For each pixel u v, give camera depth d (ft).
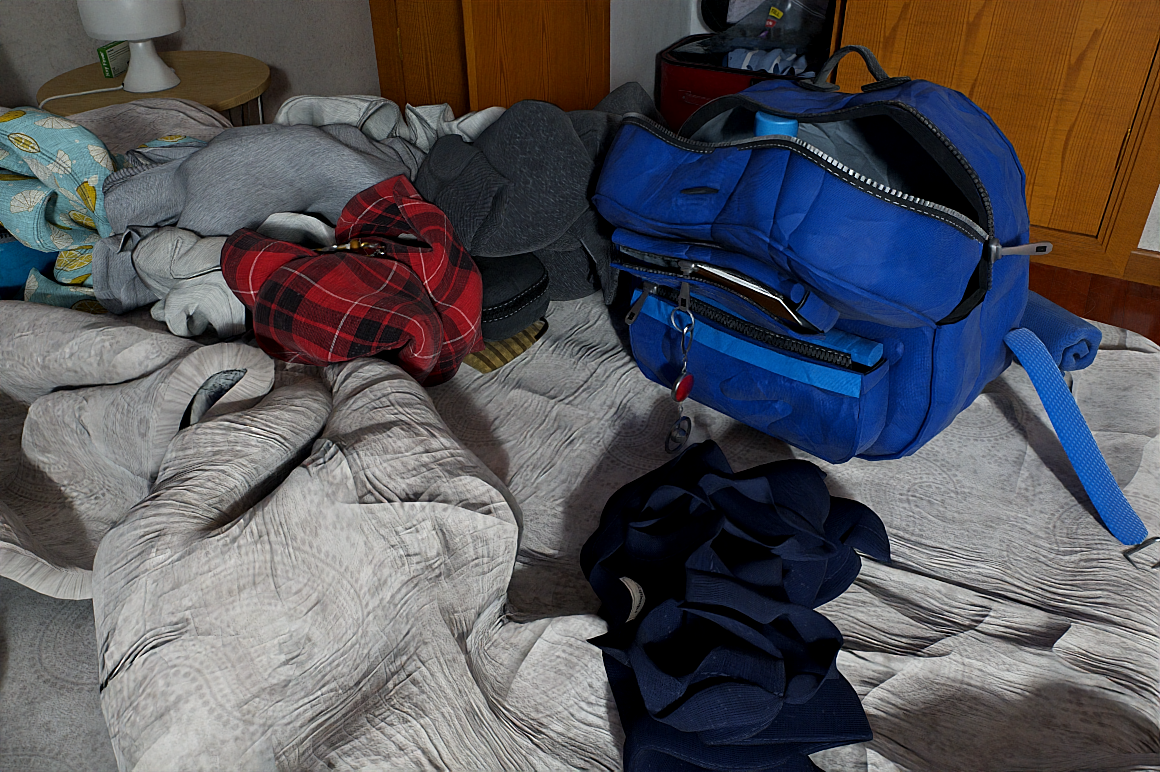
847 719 1.527
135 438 2.069
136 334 2.284
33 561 1.927
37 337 2.326
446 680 1.525
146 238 2.476
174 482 1.675
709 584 1.635
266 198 2.562
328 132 2.935
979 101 6.598
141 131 4.010
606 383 2.681
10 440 2.505
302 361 2.265
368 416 1.848
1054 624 1.939
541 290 2.709
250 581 1.574
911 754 1.668
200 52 6.248
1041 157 6.594
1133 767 1.531
